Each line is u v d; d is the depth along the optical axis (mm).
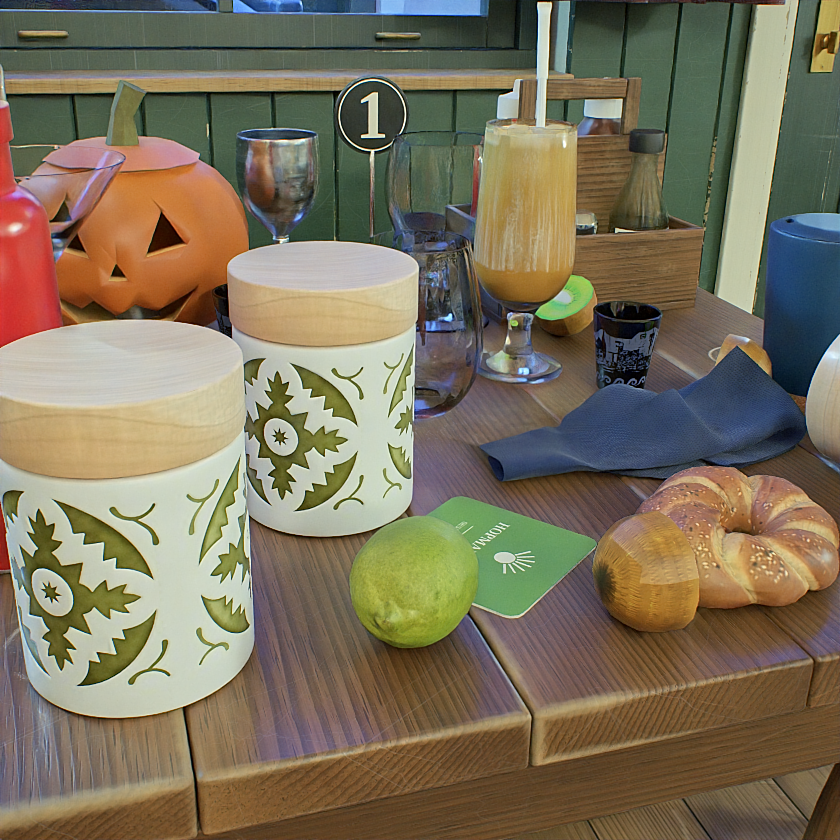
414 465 658
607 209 989
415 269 554
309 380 535
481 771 442
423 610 450
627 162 978
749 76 1728
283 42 1613
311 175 930
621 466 647
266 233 1617
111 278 777
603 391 719
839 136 1855
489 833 527
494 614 507
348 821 496
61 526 397
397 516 591
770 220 1864
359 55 1636
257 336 535
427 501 614
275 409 547
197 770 406
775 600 507
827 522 539
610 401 710
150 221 774
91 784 397
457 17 1673
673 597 468
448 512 599
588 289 882
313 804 422
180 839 409
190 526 411
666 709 462
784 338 728
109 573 403
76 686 427
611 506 613
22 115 1457
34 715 432
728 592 504
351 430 549
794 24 1732
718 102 1752
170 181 792
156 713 433
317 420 543
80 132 1487
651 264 951
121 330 453
